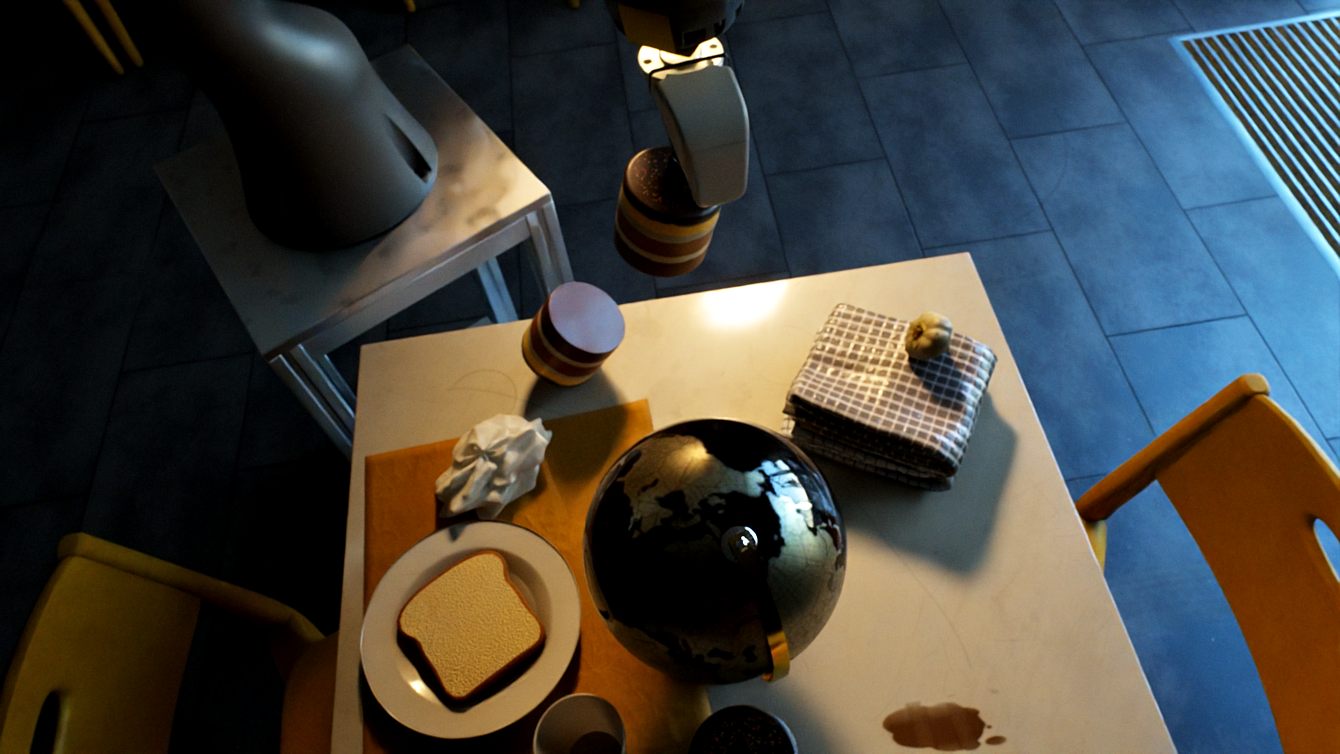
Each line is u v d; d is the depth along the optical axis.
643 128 2.273
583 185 2.177
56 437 1.882
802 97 2.294
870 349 0.876
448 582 0.819
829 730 0.746
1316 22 2.303
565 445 0.915
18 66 2.622
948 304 0.977
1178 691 1.443
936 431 0.812
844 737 0.742
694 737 0.679
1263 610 0.889
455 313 1.986
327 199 1.018
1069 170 2.088
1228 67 2.236
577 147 2.252
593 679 0.783
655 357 0.967
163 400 1.914
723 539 0.582
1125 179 2.060
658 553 0.590
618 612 0.616
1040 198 2.047
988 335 0.951
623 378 0.955
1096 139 2.137
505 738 0.761
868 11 2.470
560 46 2.484
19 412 1.925
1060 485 0.851
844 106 2.264
